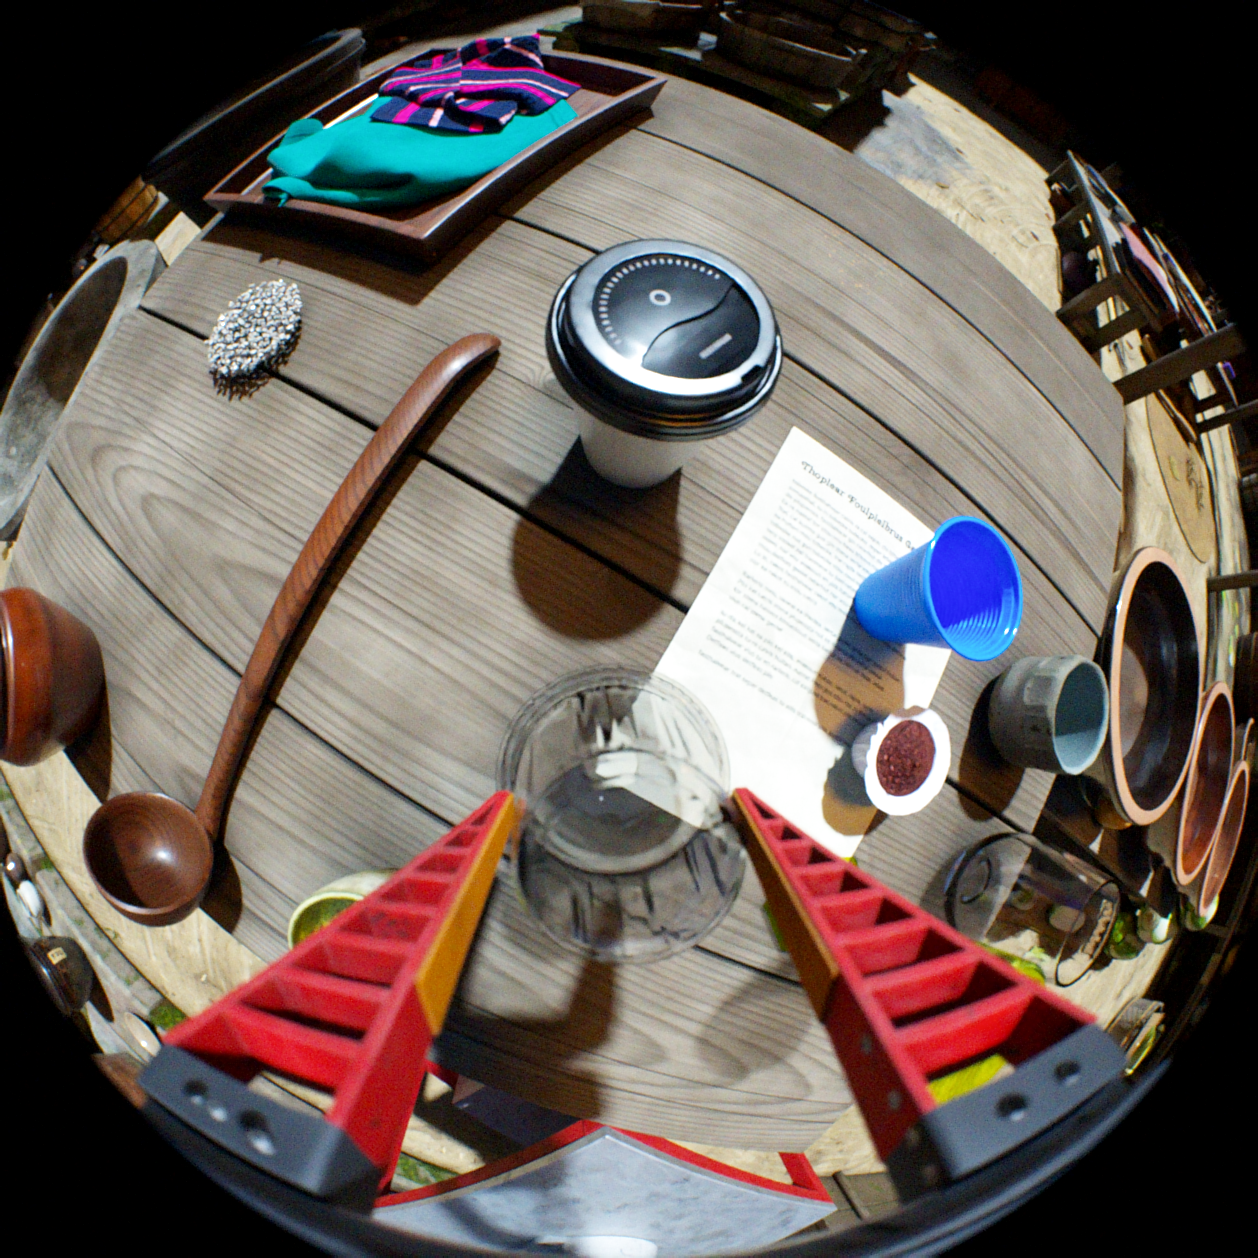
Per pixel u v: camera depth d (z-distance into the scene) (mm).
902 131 1109
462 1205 271
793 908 86
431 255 248
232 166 270
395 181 228
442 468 273
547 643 264
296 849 239
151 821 206
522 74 253
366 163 211
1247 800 1230
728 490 280
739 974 269
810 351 293
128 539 228
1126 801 434
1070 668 231
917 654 291
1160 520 1147
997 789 298
